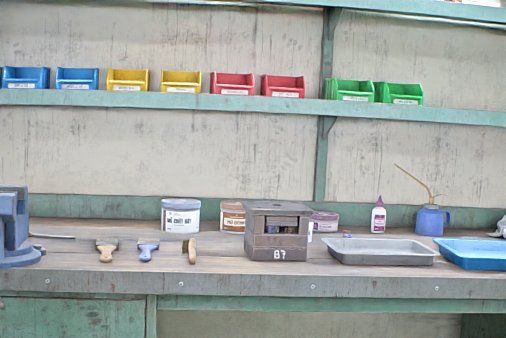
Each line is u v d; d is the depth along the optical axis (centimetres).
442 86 233.5
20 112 221.7
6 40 217.0
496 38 232.2
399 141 235.6
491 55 233.1
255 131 230.4
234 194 233.6
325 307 176.2
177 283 166.7
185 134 228.4
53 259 172.6
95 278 164.6
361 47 228.5
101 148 226.5
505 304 181.0
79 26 218.5
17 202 161.6
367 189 237.7
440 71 232.5
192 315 242.4
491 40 232.1
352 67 229.5
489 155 239.6
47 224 216.2
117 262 172.8
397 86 227.7
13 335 168.7
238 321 244.4
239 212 213.9
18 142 223.4
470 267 182.0
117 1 218.2
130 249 187.5
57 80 201.2
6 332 168.4
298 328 247.0
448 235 229.6
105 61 221.4
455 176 239.8
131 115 225.5
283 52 226.4
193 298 172.4
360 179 236.8
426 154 237.4
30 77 215.7
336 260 186.2
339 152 234.4
